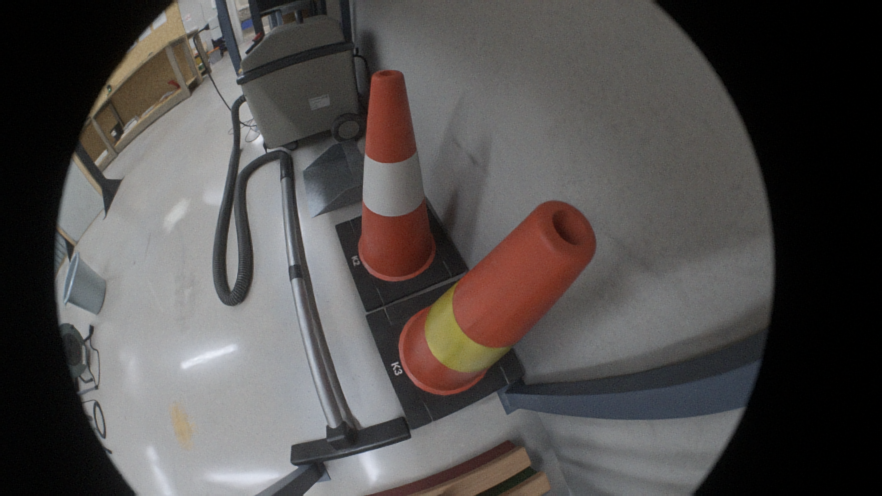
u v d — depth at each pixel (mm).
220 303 575
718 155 63
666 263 150
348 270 634
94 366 353
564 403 282
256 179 787
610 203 200
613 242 212
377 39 577
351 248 642
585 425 313
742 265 63
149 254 635
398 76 247
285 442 434
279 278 617
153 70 1018
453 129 447
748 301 56
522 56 208
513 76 242
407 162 360
